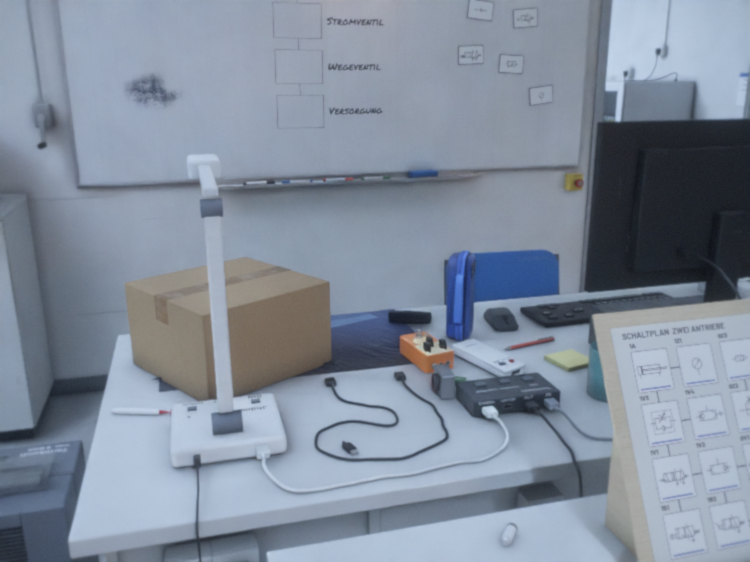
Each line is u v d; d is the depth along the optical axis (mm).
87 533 939
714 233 1338
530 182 3432
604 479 1301
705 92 4946
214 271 1051
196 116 2935
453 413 1267
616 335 886
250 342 1329
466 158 3294
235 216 3106
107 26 2759
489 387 1292
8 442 2705
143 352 1446
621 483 903
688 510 857
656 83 4948
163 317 1349
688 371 898
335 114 3081
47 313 3009
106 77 2807
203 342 1258
